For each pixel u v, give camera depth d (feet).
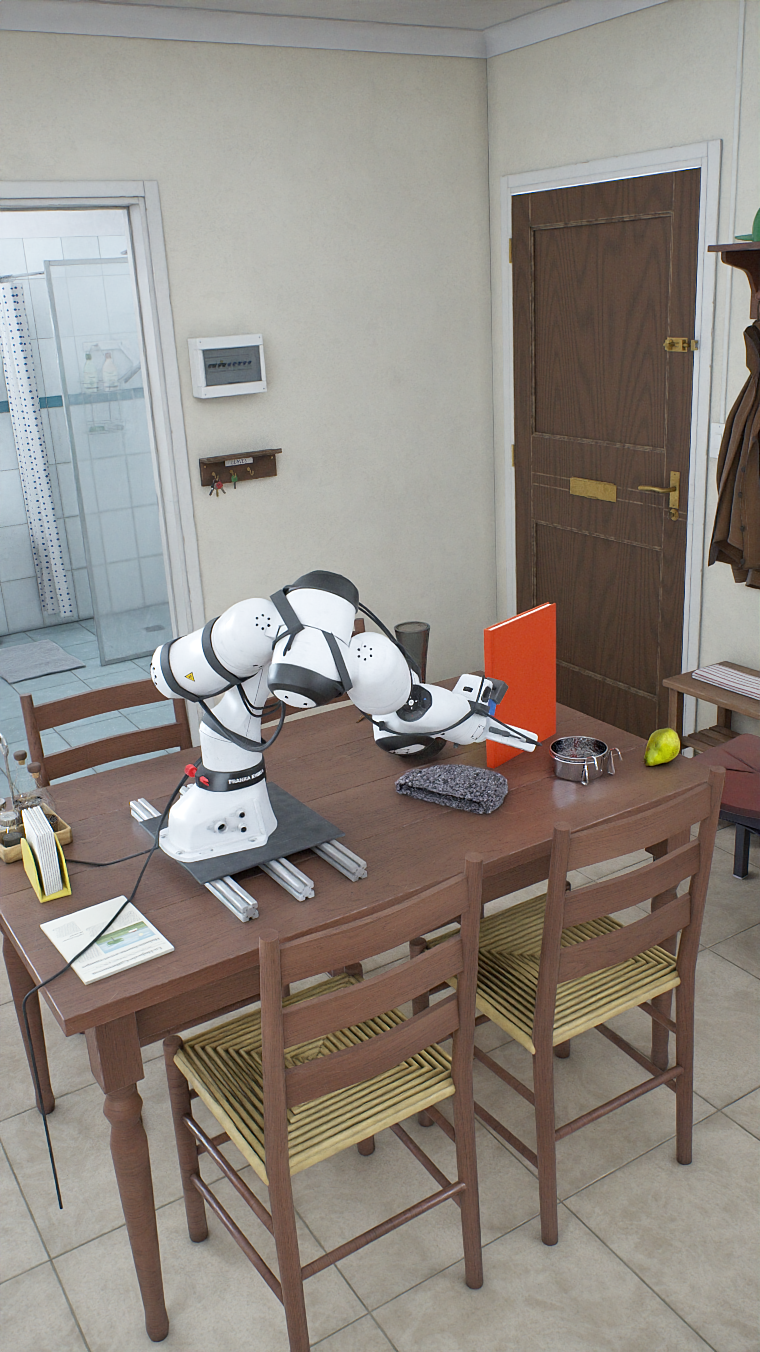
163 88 11.927
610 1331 6.410
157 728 8.979
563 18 12.559
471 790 7.310
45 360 19.602
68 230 19.255
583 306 13.341
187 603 13.595
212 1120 8.213
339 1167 7.710
